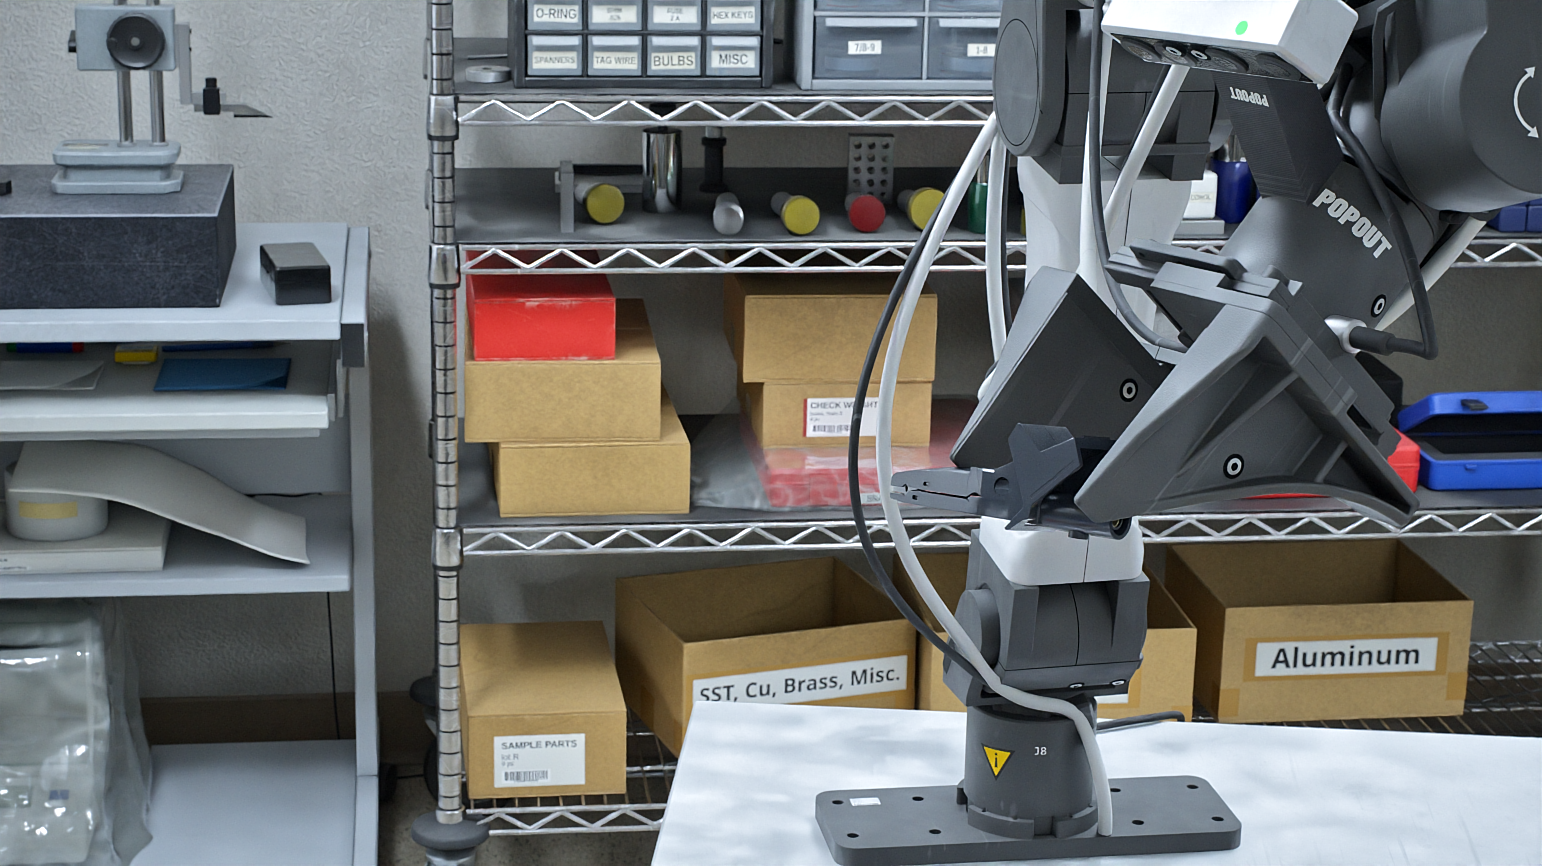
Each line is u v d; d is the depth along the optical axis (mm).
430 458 3356
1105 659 1272
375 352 3502
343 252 3169
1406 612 3312
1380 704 3340
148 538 3111
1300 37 846
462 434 3284
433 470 3153
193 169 3104
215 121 3397
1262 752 1445
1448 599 3390
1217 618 3309
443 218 2838
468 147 3446
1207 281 878
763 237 2909
